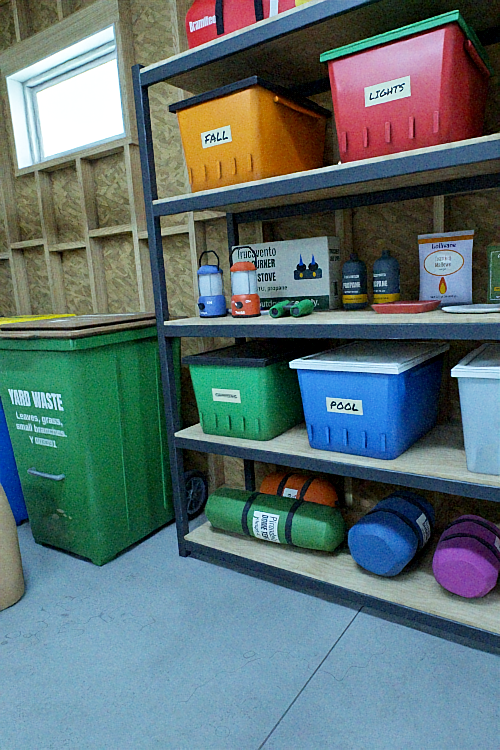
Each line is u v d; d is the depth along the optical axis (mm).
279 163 1841
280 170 1852
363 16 1596
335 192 1996
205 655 1661
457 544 1700
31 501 2393
